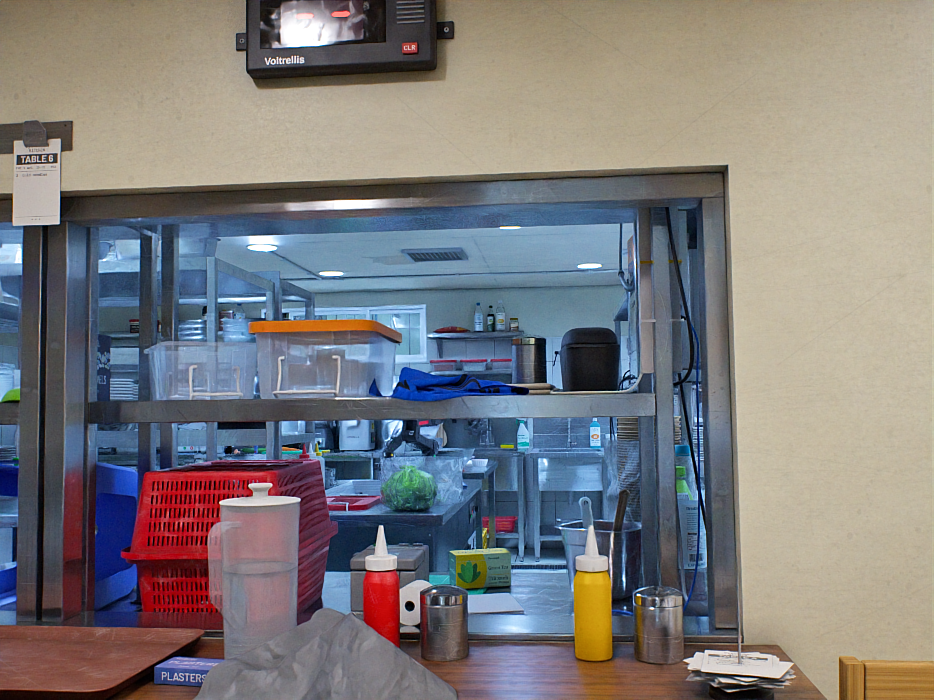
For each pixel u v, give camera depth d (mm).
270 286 3805
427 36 1385
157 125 1458
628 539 1898
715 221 1399
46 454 1484
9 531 3233
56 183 1467
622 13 1393
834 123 1351
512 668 1211
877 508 1312
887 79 1347
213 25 1459
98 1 1481
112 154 1463
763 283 1347
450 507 3287
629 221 1899
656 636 1222
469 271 6922
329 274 6928
